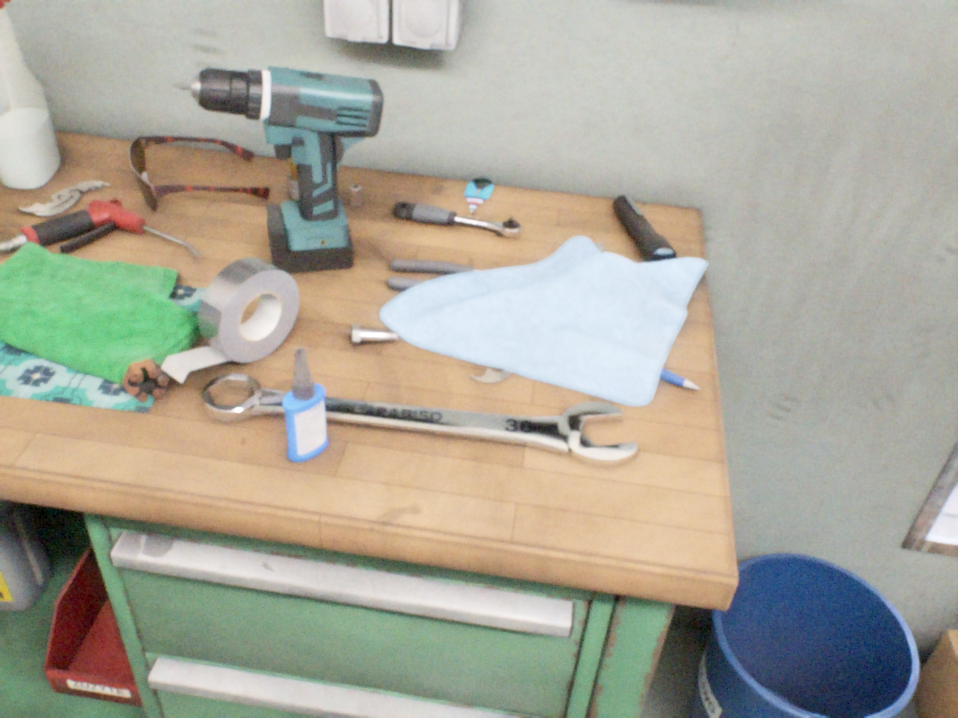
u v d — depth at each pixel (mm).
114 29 1152
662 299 967
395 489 765
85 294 897
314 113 905
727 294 1261
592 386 881
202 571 833
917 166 1111
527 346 920
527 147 1170
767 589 1485
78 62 1187
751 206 1175
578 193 1199
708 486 788
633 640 840
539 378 885
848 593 1437
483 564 741
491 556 733
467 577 827
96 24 1152
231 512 747
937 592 1566
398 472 780
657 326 957
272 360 887
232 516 750
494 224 1087
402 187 1172
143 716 1286
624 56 1080
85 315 873
